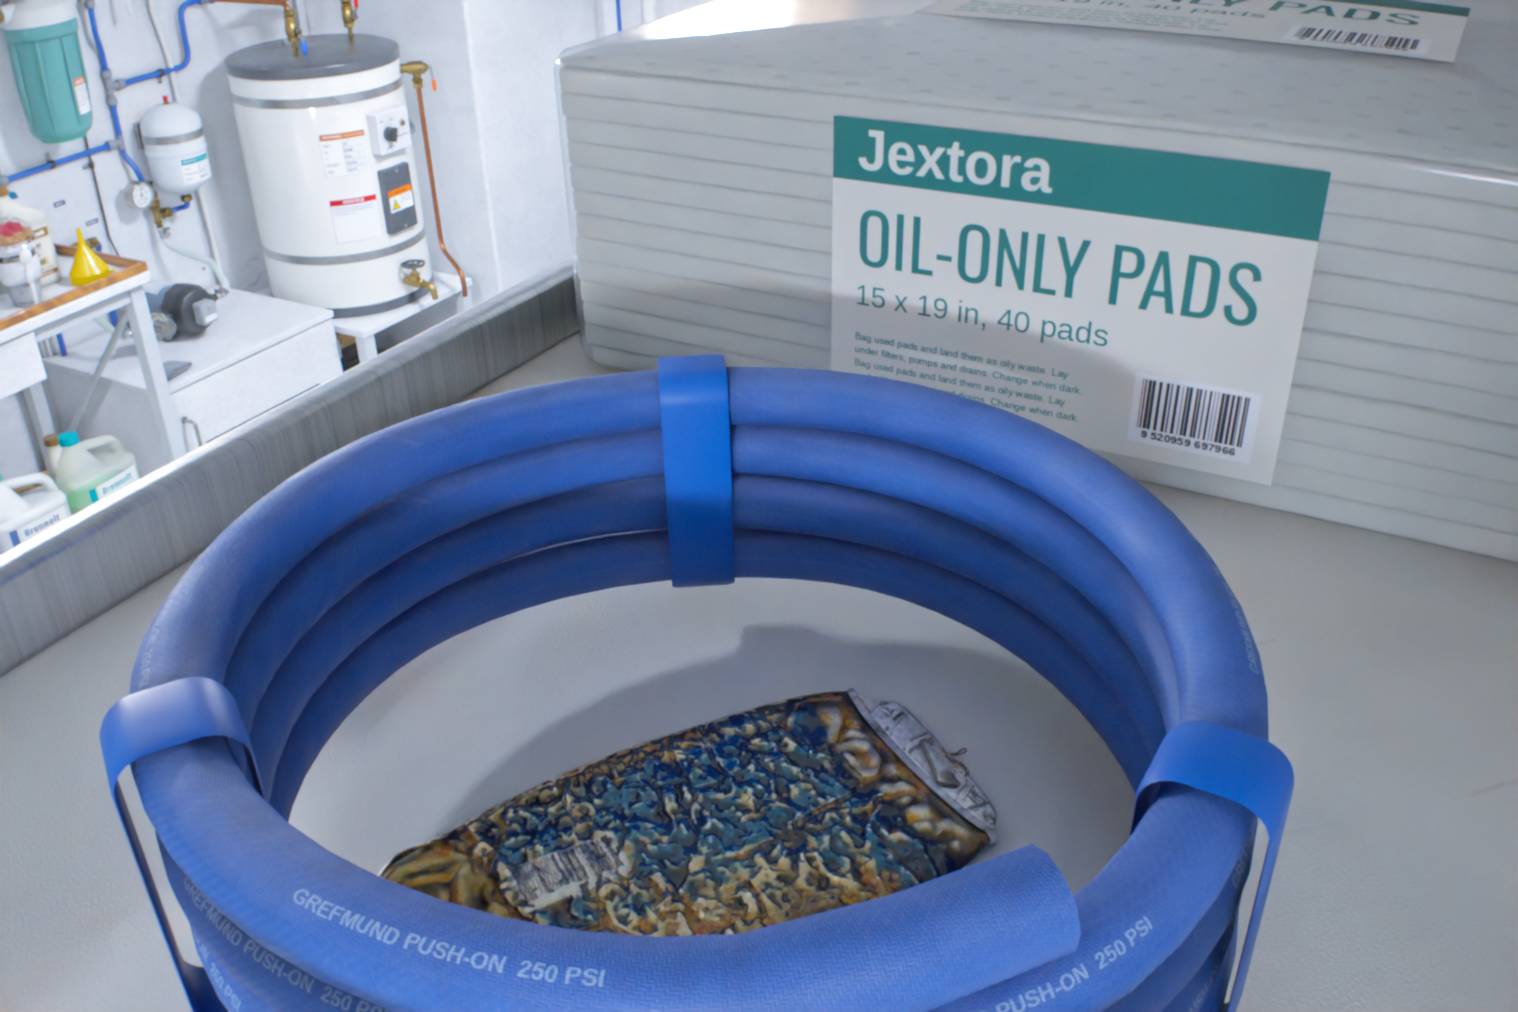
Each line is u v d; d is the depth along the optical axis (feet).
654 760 1.056
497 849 0.977
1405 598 1.257
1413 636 1.204
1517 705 1.114
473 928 0.582
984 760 1.067
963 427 1.092
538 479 1.136
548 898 0.932
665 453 1.158
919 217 1.419
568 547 1.204
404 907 0.595
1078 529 1.038
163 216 11.725
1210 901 0.682
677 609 1.259
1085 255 1.351
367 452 1.017
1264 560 1.319
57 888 0.957
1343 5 1.761
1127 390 1.397
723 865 0.958
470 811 1.025
